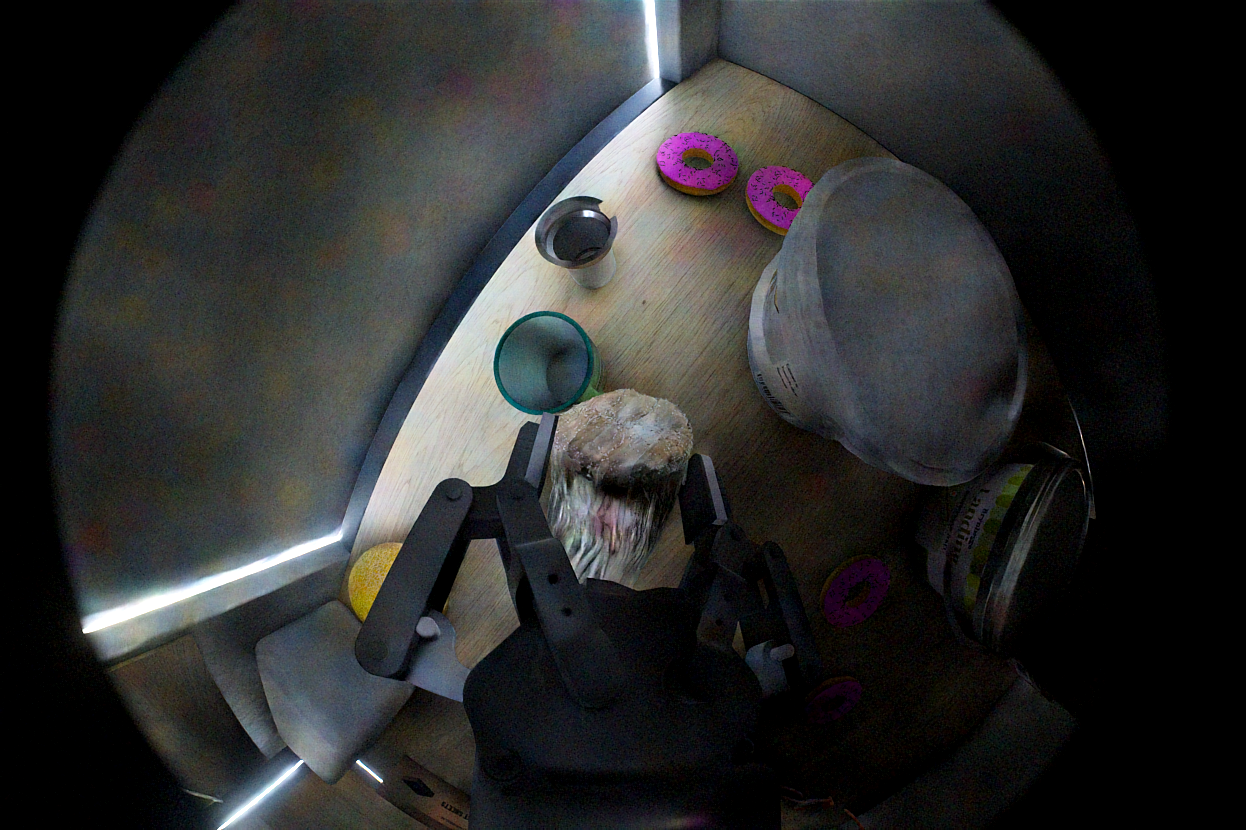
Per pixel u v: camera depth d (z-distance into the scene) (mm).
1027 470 151
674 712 57
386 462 412
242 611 205
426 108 176
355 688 311
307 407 279
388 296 307
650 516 125
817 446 325
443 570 70
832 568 322
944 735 249
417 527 72
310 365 257
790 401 189
